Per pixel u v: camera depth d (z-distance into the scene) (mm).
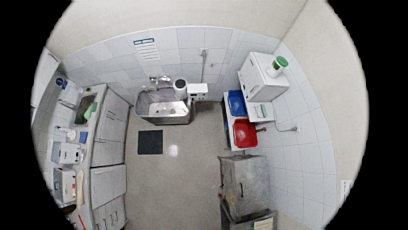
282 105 880
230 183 1009
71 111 954
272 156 1014
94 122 977
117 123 1481
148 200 1404
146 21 593
